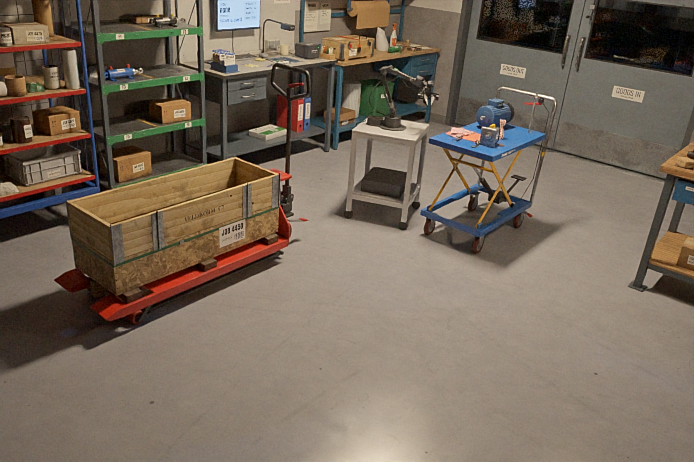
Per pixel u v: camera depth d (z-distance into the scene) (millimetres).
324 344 3338
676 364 3403
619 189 5895
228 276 3850
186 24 4871
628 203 5576
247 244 3968
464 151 4173
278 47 5957
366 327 3512
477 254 4441
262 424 2767
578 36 6384
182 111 4968
